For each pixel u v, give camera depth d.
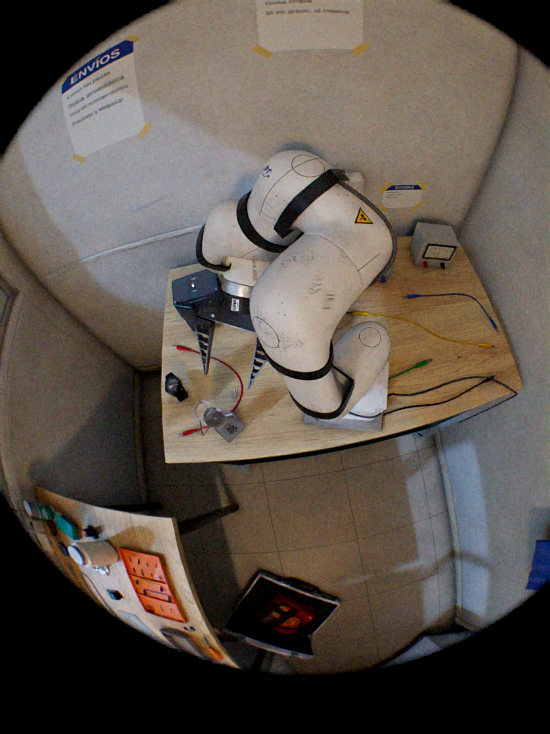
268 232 0.321
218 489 1.282
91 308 0.959
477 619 0.529
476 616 0.564
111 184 0.554
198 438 0.624
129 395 1.382
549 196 0.483
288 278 0.230
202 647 0.266
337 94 0.492
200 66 0.366
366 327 0.429
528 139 0.469
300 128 0.566
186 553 1.080
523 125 0.459
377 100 0.510
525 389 0.709
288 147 0.609
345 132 0.590
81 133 0.382
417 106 0.522
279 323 0.232
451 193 0.796
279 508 1.247
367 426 0.629
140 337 1.234
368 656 0.645
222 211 0.346
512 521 0.669
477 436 0.995
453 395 0.670
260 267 0.467
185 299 0.714
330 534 1.178
